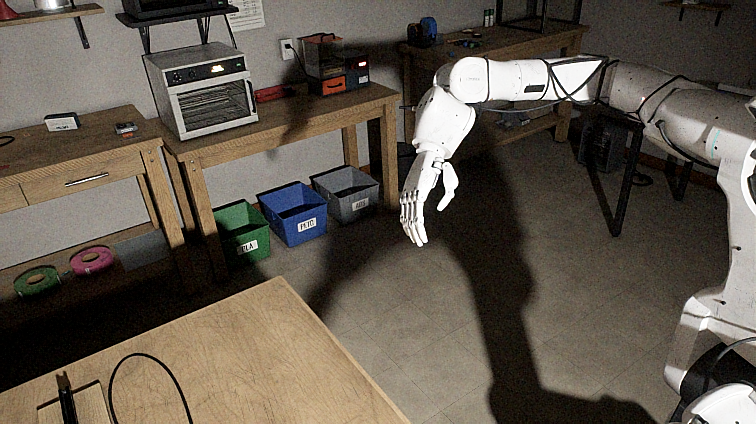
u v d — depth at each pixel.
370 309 2.579
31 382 1.129
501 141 3.711
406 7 3.452
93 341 2.491
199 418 1.024
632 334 2.340
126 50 2.618
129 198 2.932
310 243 3.114
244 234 2.835
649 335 2.329
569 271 2.751
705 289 0.842
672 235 2.982
